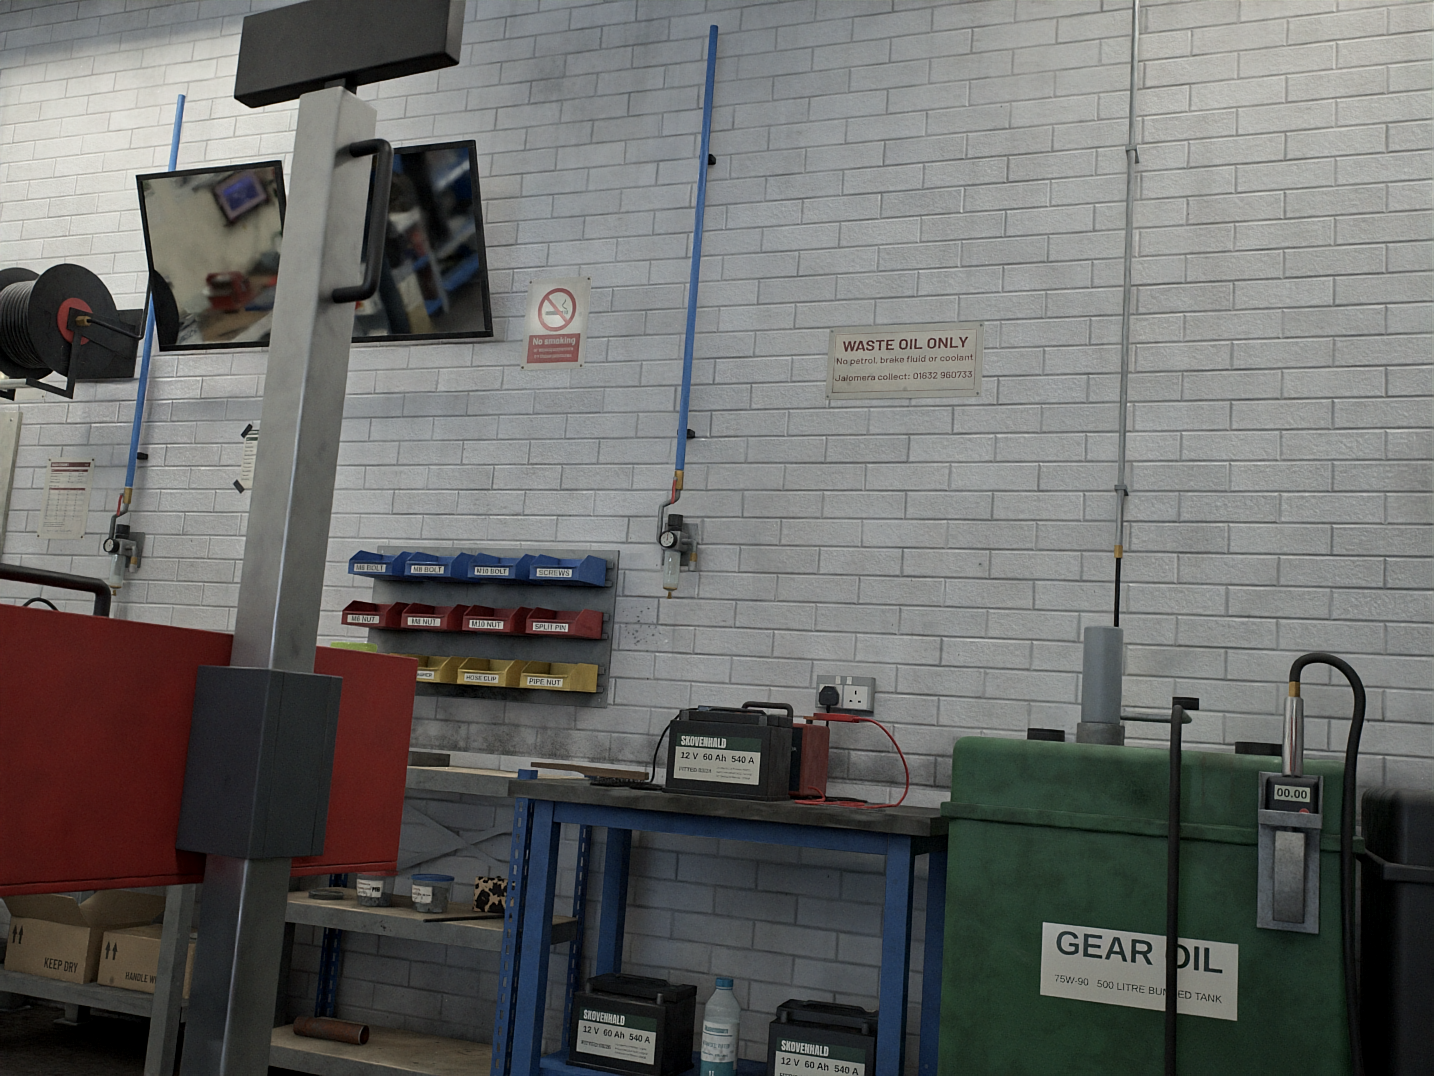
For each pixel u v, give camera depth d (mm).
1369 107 3331
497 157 4229
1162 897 2505
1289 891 2356
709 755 3096
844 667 3578
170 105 4758
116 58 4889
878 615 3568
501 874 3838
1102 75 3582
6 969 3853
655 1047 3156
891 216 3732
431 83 4366
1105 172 3539
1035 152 3614
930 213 3693
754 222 3877
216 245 4337
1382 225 3277
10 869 1197
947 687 3474
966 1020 2594
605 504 3905
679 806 3064
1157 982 2485
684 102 4022
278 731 1335
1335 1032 2372
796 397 3747
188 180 4325
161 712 1336
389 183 1428
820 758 3389
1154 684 3297
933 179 3705
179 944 3534
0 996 4246
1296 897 2351
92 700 1269
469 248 4016
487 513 4040
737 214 3901
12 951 3854
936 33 3770
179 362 4558
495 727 3918
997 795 2639
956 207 3669
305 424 1395
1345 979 2351
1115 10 3598
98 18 4954
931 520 3557
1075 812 2583
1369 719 3119
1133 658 3324
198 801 1343
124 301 4690
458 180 3984
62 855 1241
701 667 3721
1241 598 3258
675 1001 3213
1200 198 3441
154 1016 3509
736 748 3078
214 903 1339
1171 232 3454
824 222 3800
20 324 4333
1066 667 3377
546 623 3707
